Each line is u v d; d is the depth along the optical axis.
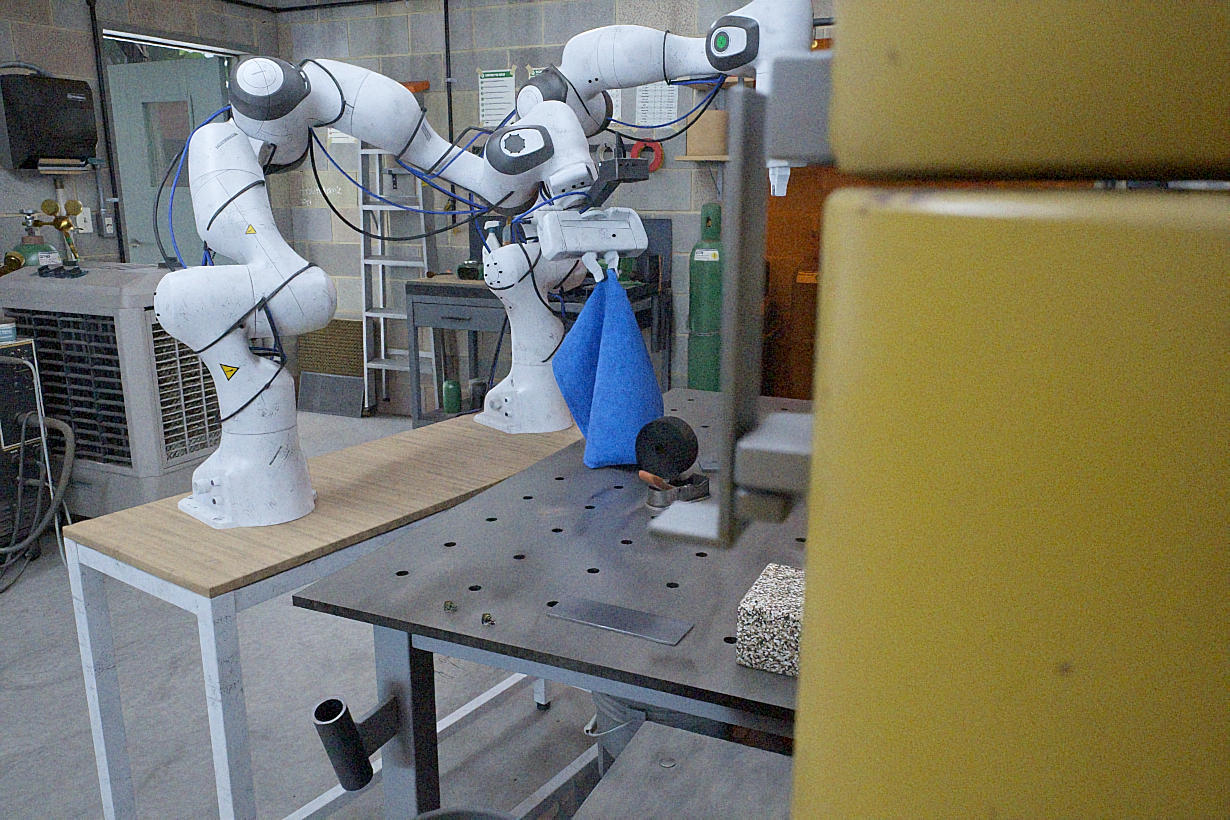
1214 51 0.077
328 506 1.522
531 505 1.358
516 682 2.365
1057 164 0.091
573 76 1.751
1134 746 0.090
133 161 5.792
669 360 4.810
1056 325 0.090
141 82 5.618
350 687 2.600
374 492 1.591
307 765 2.252
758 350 0.174
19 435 3.274
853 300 0.122
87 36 4.368
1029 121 0.091
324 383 5.684
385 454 1.813
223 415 1.423
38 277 3.450
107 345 3.320
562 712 2.479
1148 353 0.084
